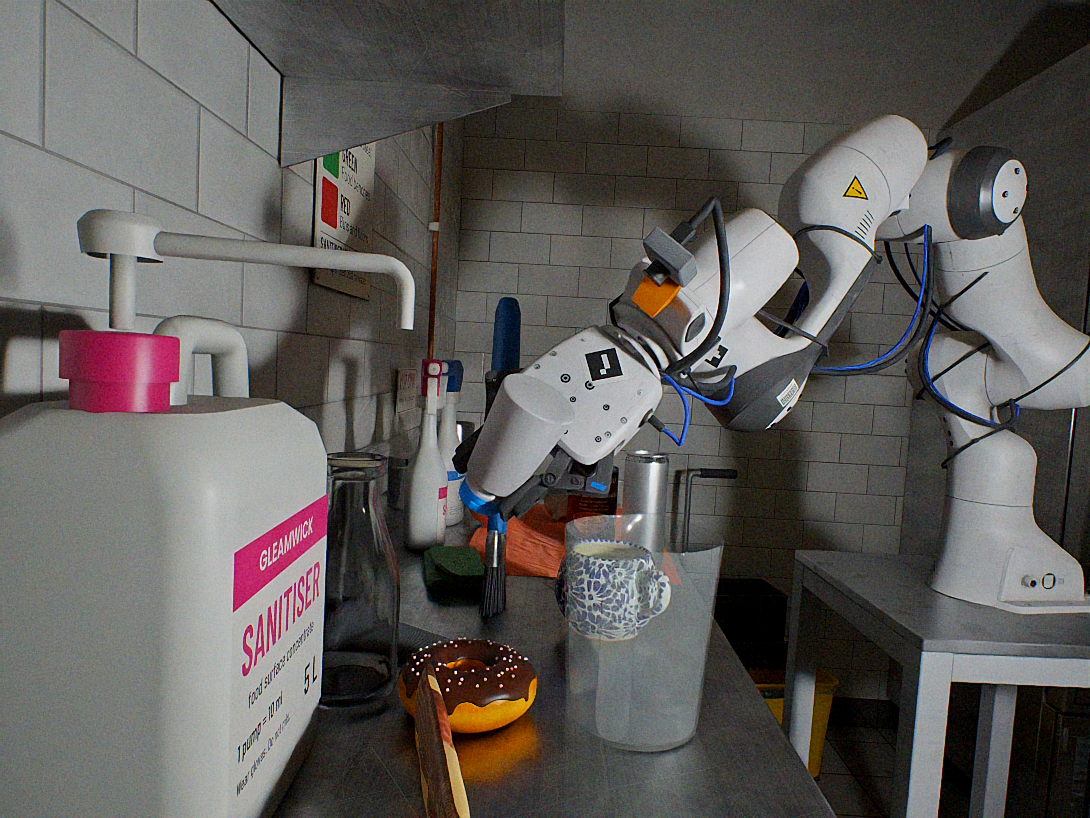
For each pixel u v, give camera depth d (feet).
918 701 2.821
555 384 1.907
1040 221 5.785
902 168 2.520
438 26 2.239
